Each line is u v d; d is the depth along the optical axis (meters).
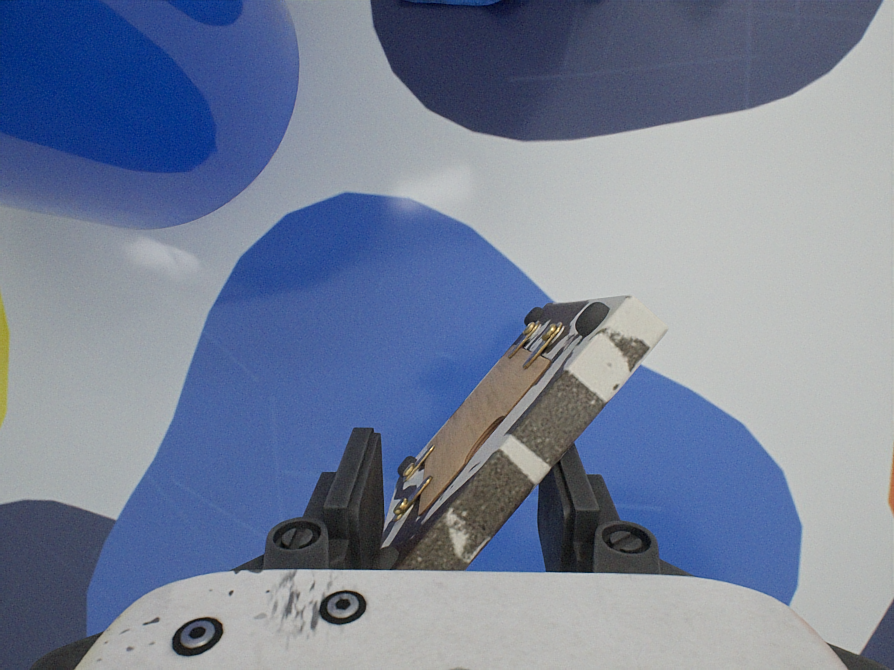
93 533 0.410
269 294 0.400
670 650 0.072
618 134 0.384
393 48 0.393
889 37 0.372
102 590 0.410
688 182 0.381
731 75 0.379
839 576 0.377
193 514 0.405
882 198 0.373
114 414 0.408
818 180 0.376
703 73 0.380
